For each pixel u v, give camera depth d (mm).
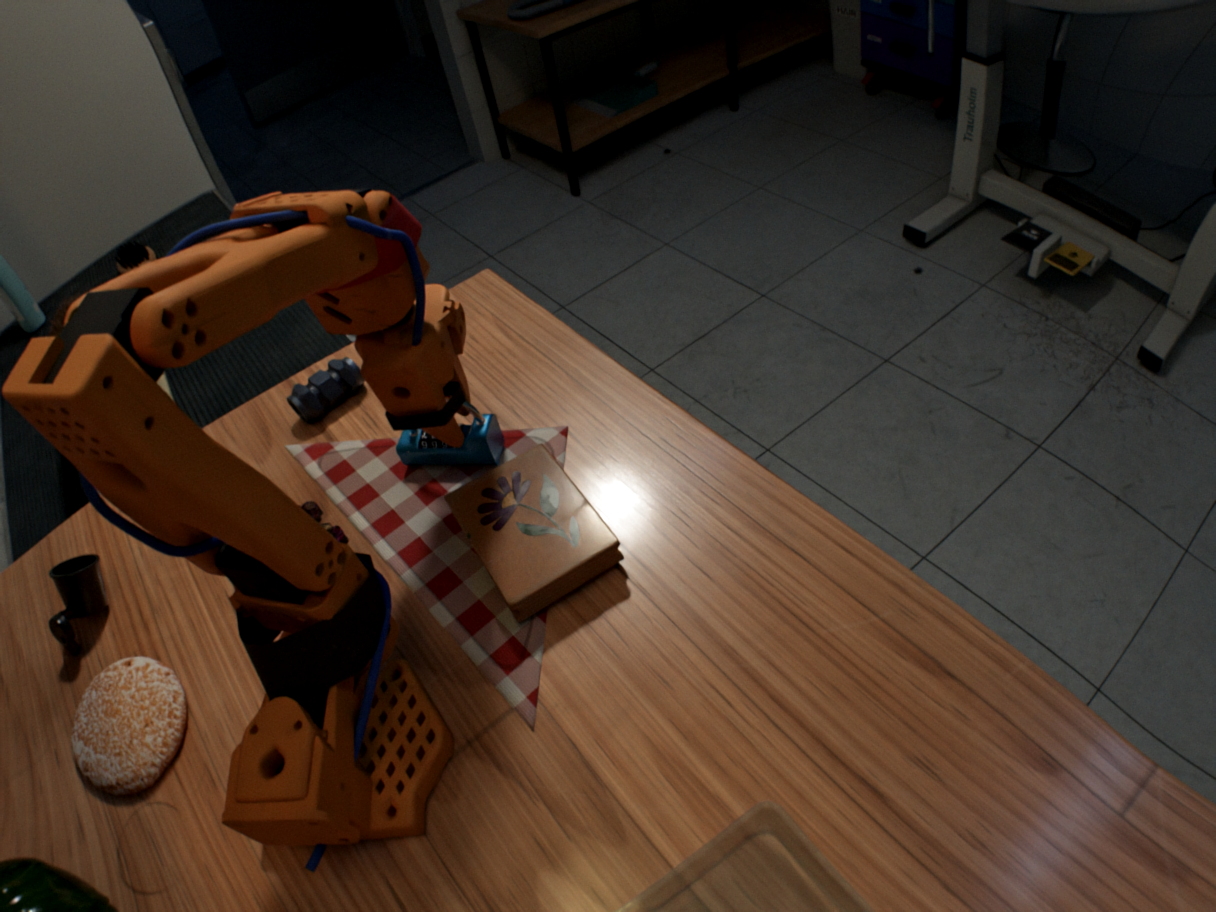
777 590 389
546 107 2599
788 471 1566
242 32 3124
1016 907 267
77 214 1156
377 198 319
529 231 2374
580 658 382
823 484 1529
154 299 212
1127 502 1372
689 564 408
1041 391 1597
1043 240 1717
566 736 356
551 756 351
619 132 2433
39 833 353
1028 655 1220
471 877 320
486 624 403
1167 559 1269
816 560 398
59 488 763
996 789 305
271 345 860
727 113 2698
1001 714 327
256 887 325
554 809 335
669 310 1993
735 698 355
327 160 3007
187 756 378
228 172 3148
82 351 197
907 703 340
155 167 1214
